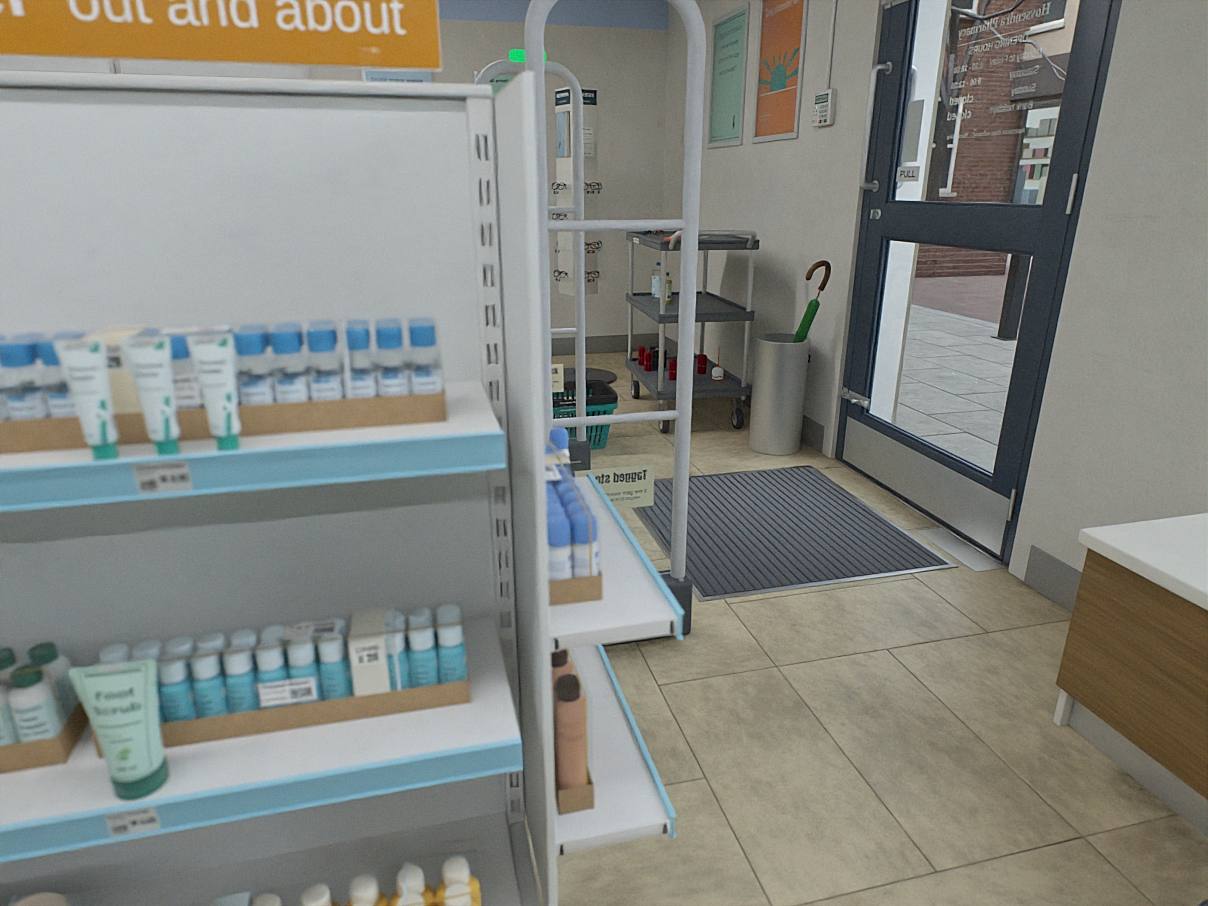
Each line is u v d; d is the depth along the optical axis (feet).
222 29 2.712
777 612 6.934
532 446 2.698
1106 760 5.147
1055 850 4.450
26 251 2.741
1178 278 5.724
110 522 3.118
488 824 4.014
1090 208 6.407
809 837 4.540
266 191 2.866
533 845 3.871
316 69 14.454
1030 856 4.411
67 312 2.835
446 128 2.947
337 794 2.717
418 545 3.483
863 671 6.091
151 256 2.843
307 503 3.293
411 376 2.649
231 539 3.263
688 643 6.465
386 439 2.450
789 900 4.140
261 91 2.753
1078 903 4.122
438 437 2.472
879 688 5.885
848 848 4.465
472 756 2.807
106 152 2.703
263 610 3.402
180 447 2.437
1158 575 4.489
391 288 3.089
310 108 2.813
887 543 8.236
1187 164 5.588
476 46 14.989
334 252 2.993
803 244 11.085
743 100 12.534
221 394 2.331
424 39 2.876
